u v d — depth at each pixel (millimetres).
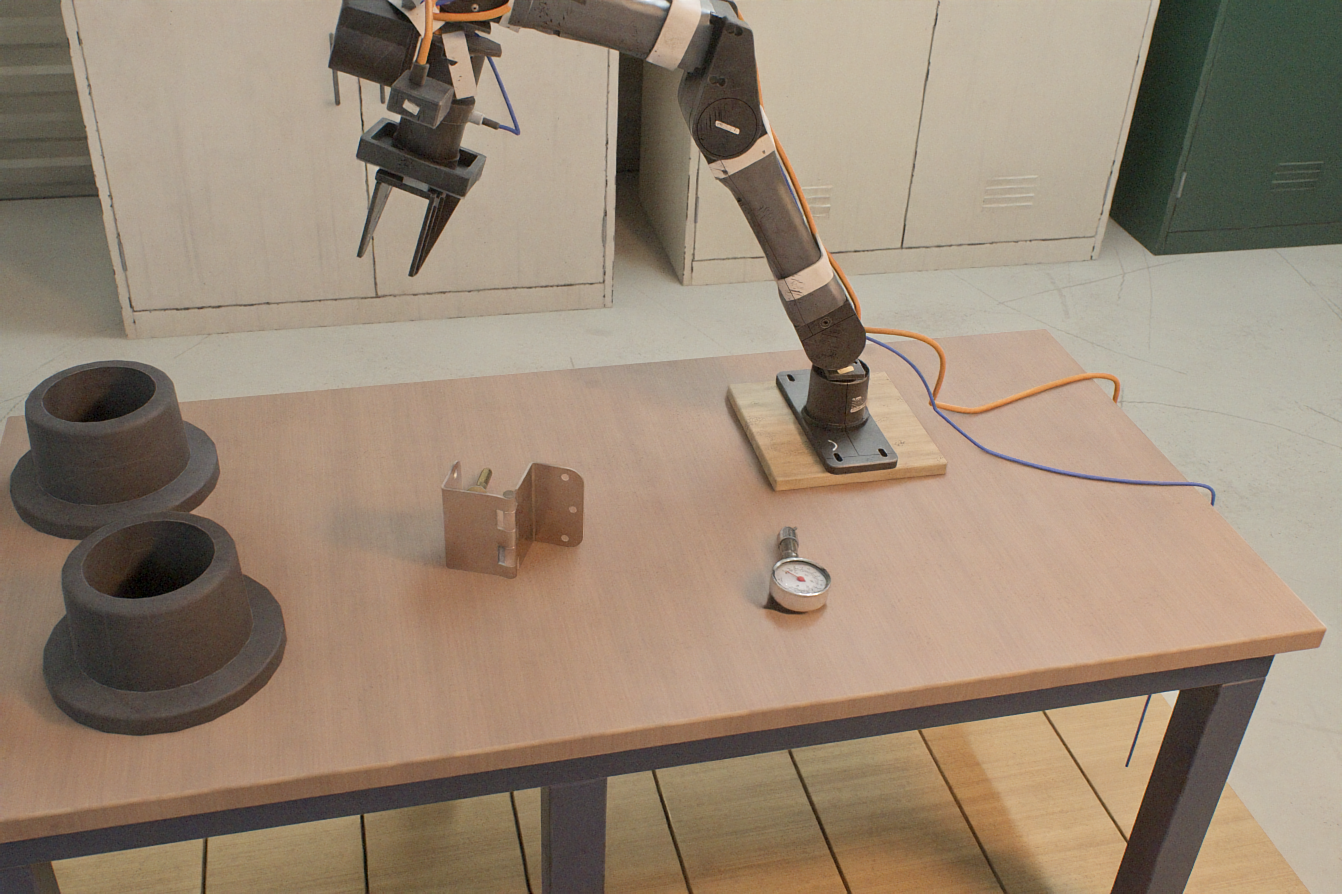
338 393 1493
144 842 1069
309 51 2510
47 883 1102
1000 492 1395
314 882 1560
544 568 1262
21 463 1328
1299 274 3236
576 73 2643
